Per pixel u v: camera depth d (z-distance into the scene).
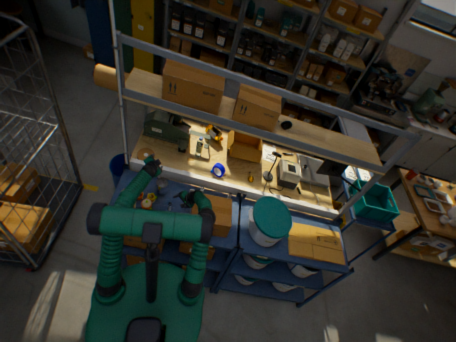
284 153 2.706
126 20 3.370
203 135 2.352
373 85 3.949
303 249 2.013
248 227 2.001
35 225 2.097
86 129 3.248
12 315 2.033
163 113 2.252
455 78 4.148
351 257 3.321
